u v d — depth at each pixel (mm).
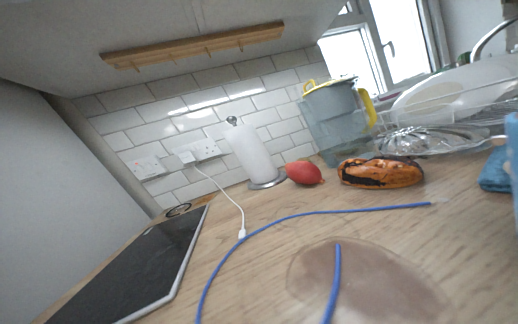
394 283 88
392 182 179
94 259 257
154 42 292
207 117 448
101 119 389
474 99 277
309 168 257
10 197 211
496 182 124
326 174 307
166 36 287
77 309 147
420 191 161
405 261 98
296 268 119
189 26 283
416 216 131
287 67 483
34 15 195
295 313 90
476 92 276
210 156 441
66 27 220
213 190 481
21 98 295
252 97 470
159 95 412
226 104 455
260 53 442
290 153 526
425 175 188
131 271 181
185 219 301
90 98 378
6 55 230
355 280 96
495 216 108
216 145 441
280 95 490
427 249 101
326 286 99
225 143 470
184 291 133
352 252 116
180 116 431
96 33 241
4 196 206
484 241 95
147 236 277
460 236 102
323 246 131
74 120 381
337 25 694
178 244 209
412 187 172
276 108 494
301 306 92
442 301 75
